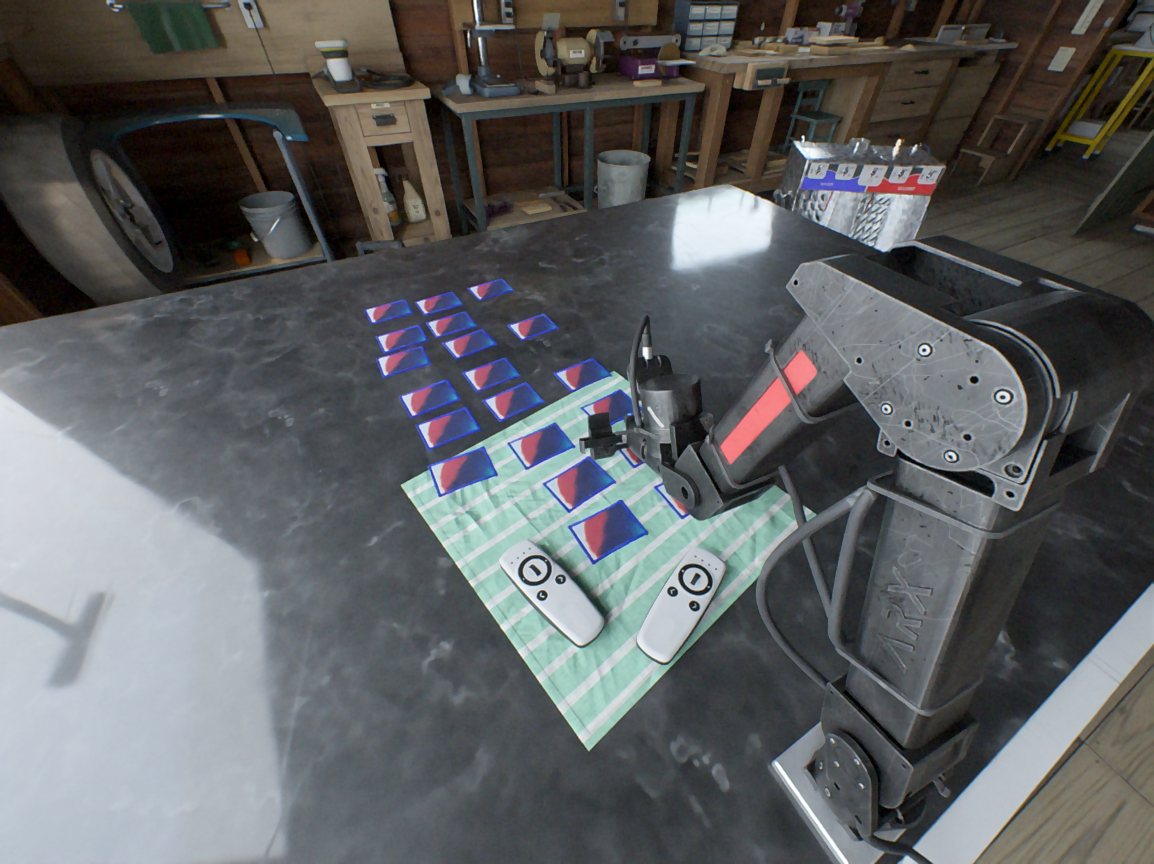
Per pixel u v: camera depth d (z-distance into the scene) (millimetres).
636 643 450
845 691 303
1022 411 151
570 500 581
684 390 431
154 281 1566
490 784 379
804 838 359
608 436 568
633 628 470
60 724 404
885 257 236
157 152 2210
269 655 447
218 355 783
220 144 2296
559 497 584
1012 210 3519
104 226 1388
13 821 358
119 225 1445
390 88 2043
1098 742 1071
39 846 348
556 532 549
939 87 3472
